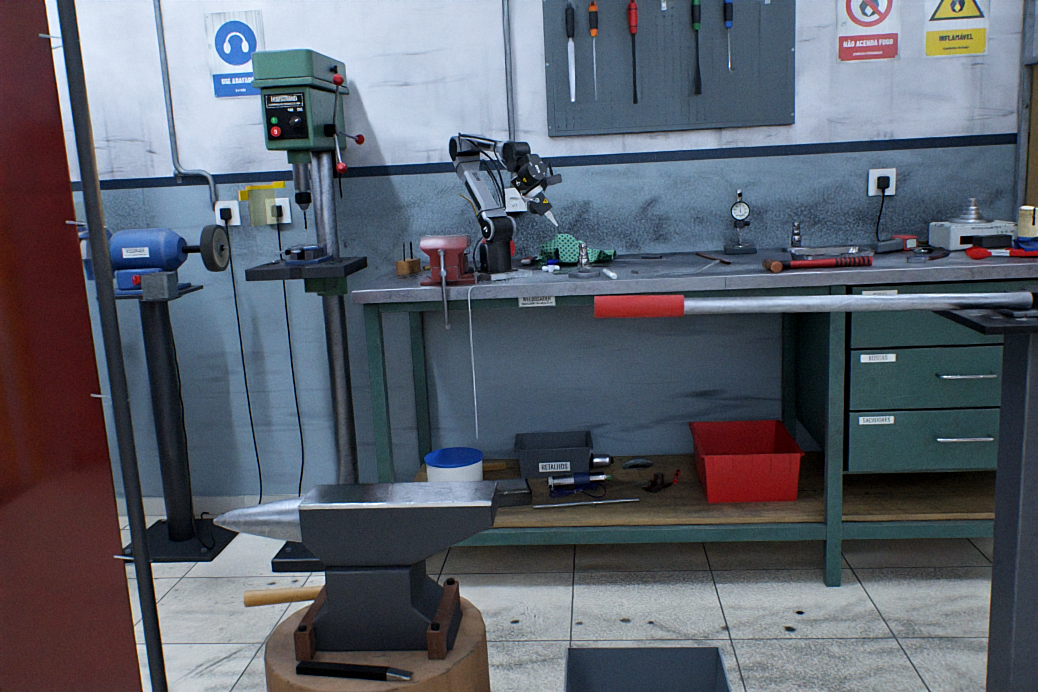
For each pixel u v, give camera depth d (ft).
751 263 8.749
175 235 9.673
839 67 9.705
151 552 9.992
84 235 9.587
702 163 10.000
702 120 9.857
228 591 9.097
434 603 4.683
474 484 4.660
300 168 9.112
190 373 10.908
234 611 8.667
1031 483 4.188
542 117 10.032
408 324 10.594
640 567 9.167
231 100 10.248
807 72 9.739
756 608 8.218
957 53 9.585
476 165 8.900
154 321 9.780
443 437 10.829
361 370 10.744
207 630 8.325
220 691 7.315
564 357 10.533
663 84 9.815
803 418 9.868
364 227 10.413
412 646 4.544
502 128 10.087
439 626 4.453
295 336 10.723
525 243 10.312
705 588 8.642
